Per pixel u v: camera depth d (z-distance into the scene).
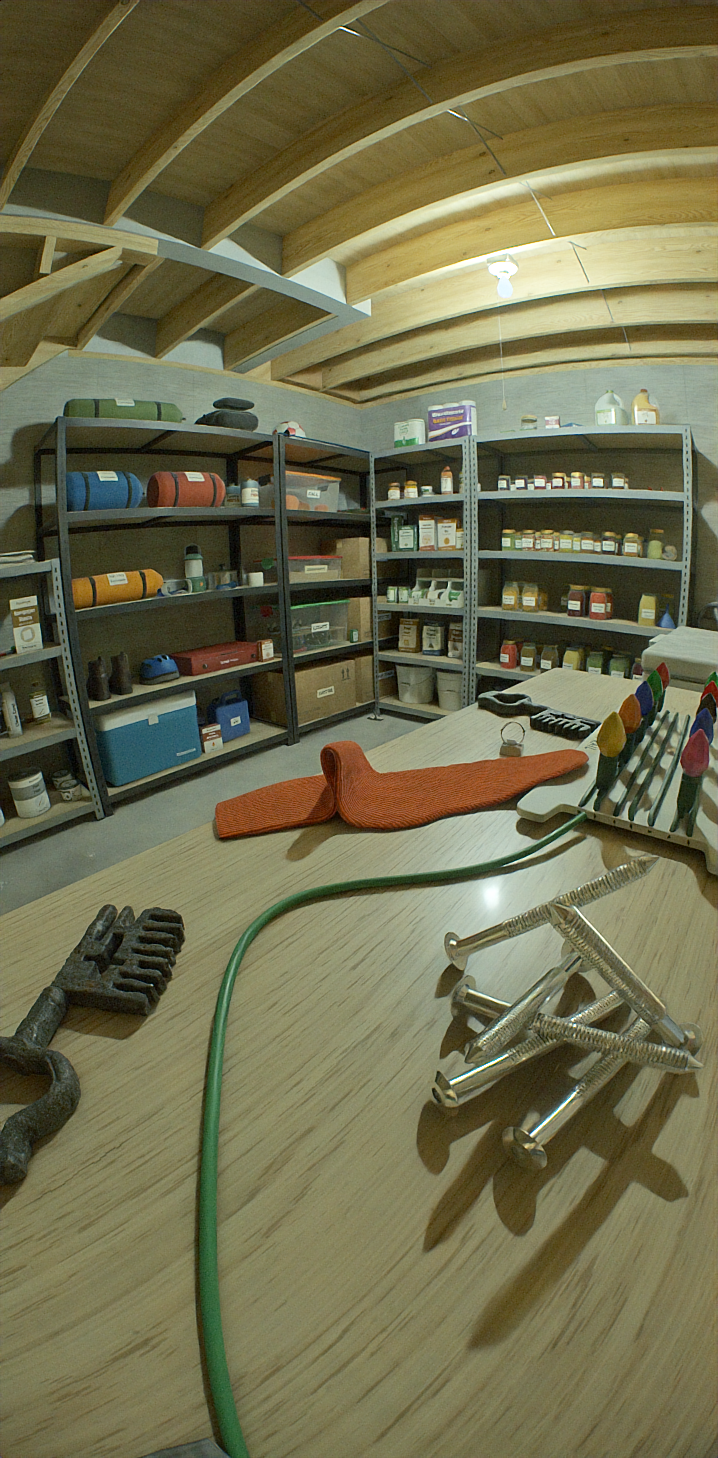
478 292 1.665
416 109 0.518
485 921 0.208
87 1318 0.050
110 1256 0.069
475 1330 0.058
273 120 0.623
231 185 0.926
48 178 0.585
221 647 2.673
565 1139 0.109
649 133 0.464
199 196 0.958
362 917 0.214
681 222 0.787
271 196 0.880
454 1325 0.060
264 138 0.704
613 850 0.255
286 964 0.186
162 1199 0.090
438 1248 0.081
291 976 0.180
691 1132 0.100
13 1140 0.088
